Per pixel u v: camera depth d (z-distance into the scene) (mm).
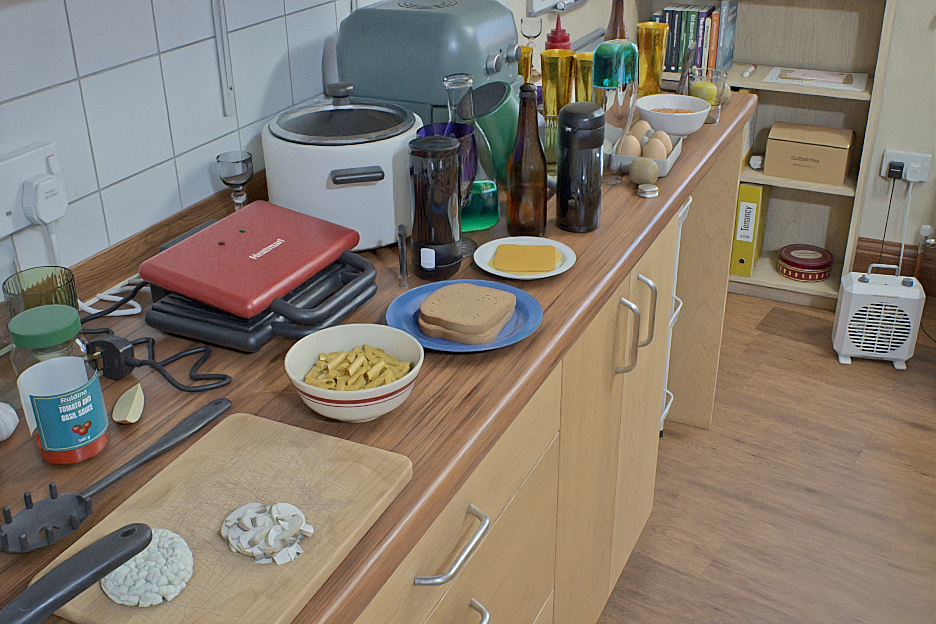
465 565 1110
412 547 911
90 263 1291
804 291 3217
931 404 2712
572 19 2801
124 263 1348
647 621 2003
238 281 1155
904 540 2206
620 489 1764
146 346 1195
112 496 929
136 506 890
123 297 1318
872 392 2774
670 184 1682
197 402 1078
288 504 865
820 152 3042
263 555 820
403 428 1028
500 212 1575
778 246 3466
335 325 1189
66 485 945
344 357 1062
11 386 1114
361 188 1357
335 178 1311
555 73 1907
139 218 1366
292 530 827
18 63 1132
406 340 1081
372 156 1343
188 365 1152
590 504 1583
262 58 1547
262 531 826
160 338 1213
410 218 1330
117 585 777
